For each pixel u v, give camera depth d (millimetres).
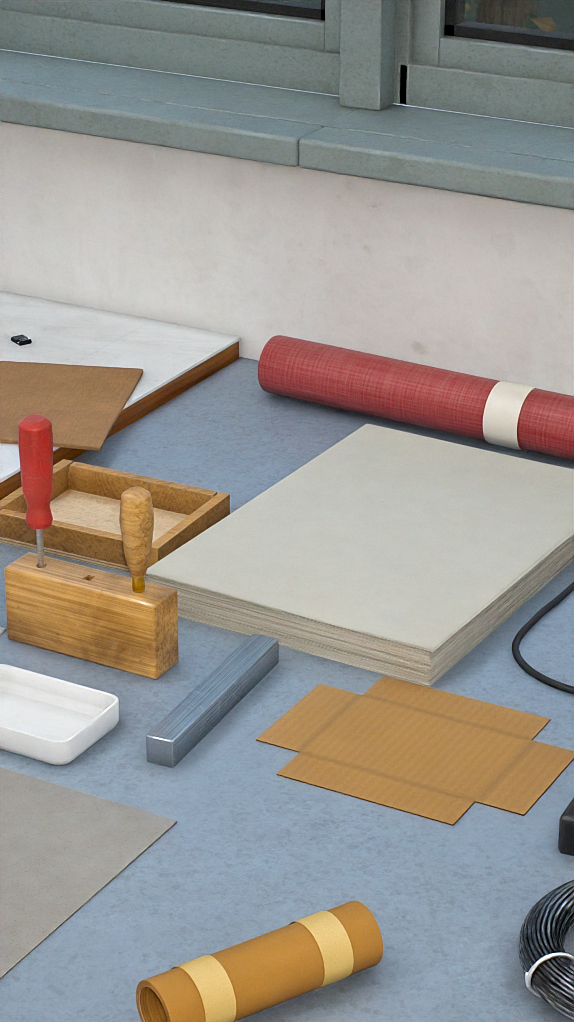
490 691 2005
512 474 2342
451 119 2607
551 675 2031
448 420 2498
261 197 2660
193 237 2726
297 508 2265
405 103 2662
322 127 2587
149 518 1982
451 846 1781
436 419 2506
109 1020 1582
